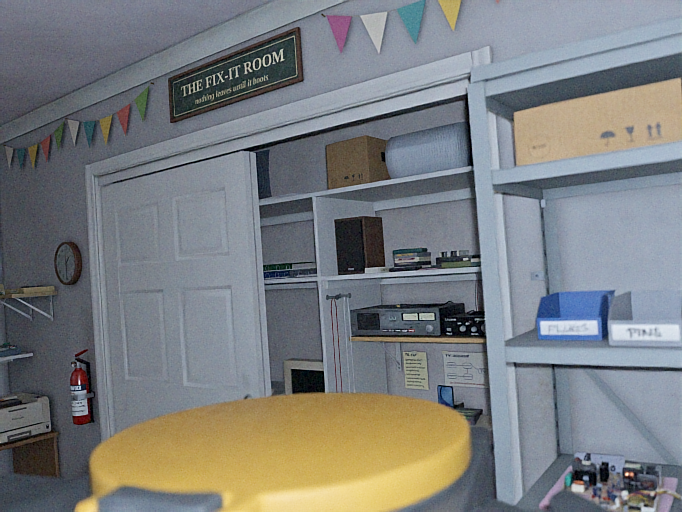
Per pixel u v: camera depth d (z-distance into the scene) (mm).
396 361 2670
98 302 2781
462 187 2419
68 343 2975
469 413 2164
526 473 1582
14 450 3328
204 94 2309
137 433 805
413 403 890
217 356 2346
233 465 634
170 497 520
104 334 2780
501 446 1130
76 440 2955
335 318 2443
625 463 1381
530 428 1574
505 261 1591
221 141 2269
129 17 2058
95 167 2769
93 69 2532
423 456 622
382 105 1851
